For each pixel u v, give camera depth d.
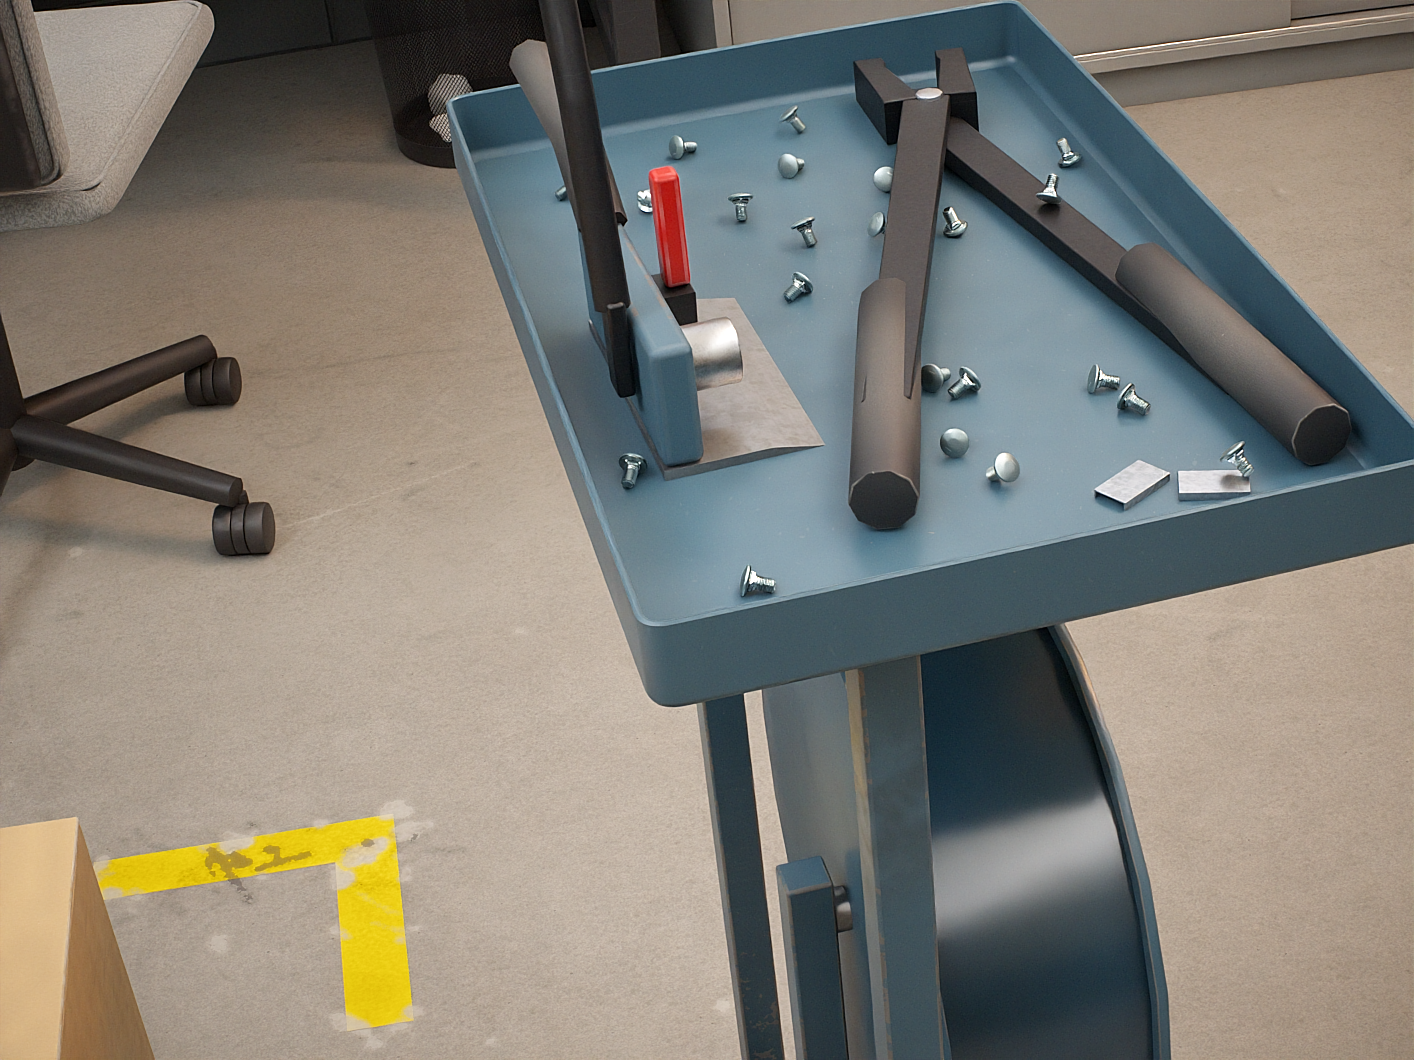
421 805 2.107
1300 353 1.068
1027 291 1.160
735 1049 1.836
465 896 2.006
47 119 2.050
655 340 1.029
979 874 1.174
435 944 1.962
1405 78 3.129
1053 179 1.198
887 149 1.299
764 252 1.216
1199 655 2.177
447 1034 1.876
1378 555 2.274
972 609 0.934
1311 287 2.699
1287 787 2.019
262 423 2.664
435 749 2.169
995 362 1.109
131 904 2.032
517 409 2.637
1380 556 2.273
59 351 2.847
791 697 1.370
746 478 1.049
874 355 1.068
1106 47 3.064
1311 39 3.088
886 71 1.323
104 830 2.115
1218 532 0.942
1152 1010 1.188
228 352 2.803
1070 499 1.013
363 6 3.511
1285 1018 1.804
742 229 1.238
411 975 1.934
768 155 1.306
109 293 2.956
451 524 2.464
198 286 2.947
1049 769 1.192
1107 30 3.052
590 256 1.033
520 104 1.329
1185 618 2.224
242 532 2.423
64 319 2.912
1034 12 3.025
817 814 1.365
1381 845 1.948
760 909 1.572
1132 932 1.181
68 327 2.894
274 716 2.230
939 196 1.211
